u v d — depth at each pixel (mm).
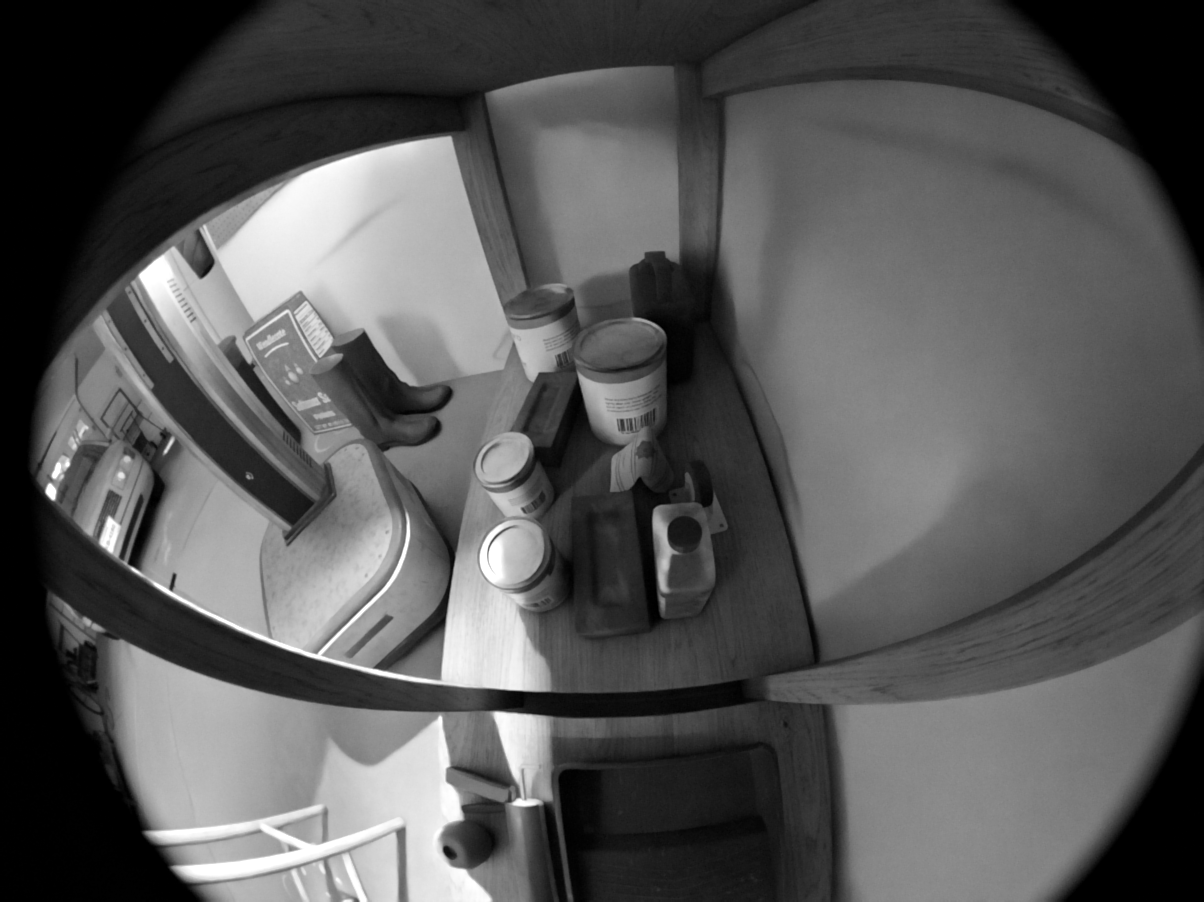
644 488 616
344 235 607
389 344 961
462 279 830
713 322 951
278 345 693
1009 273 103
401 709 242
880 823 187
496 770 355
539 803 314
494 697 442
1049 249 63
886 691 155
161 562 698
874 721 269
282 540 480
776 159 352
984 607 154
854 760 286
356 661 449
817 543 459
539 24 145
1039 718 71
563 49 242
